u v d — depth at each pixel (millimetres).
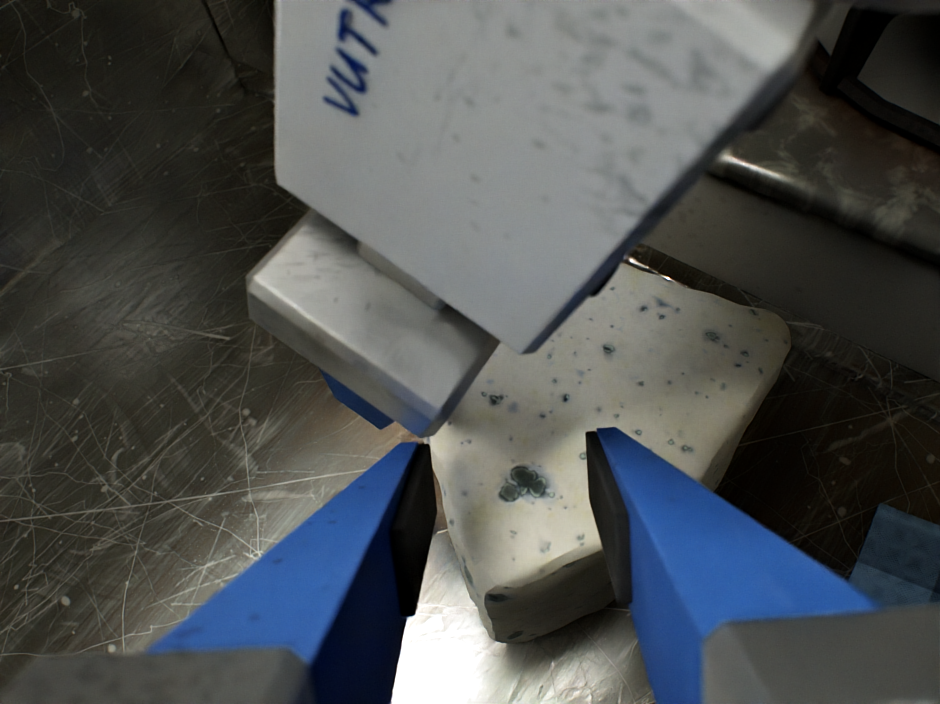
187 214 271
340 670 62
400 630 90
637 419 134
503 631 152
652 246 322
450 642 180
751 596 58
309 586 67
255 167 282
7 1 213
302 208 267
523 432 136
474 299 83
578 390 138
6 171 239
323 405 220
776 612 55
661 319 146
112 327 245
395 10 55
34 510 210
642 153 53
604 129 53
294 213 266
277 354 232
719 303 149
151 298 250
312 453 212
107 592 194
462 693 173
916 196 237
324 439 214
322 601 64
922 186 239
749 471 197
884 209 235
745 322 144
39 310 252
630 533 87
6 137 233
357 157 74
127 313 247
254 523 202
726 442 133
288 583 68
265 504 204
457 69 57
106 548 201
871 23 241
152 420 223
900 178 242
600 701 169
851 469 194
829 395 207
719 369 138
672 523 75
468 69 56
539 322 80
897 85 263
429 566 191
